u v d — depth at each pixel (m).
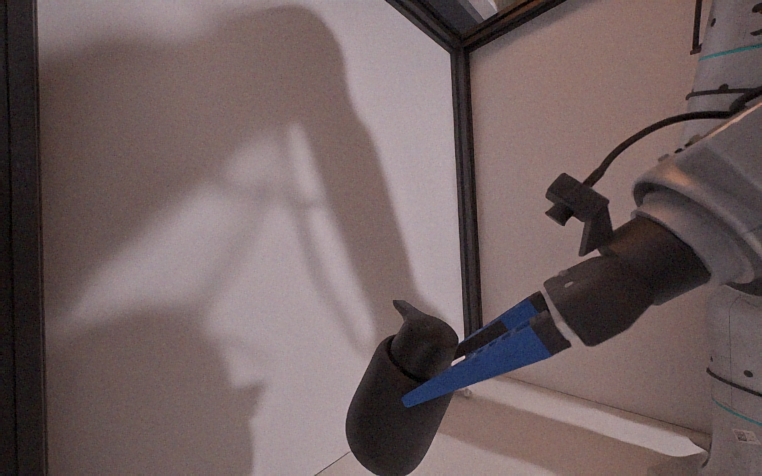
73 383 0.290
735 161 0.135
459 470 0.473
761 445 0.351
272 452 0.428
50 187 0.285
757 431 0.354
